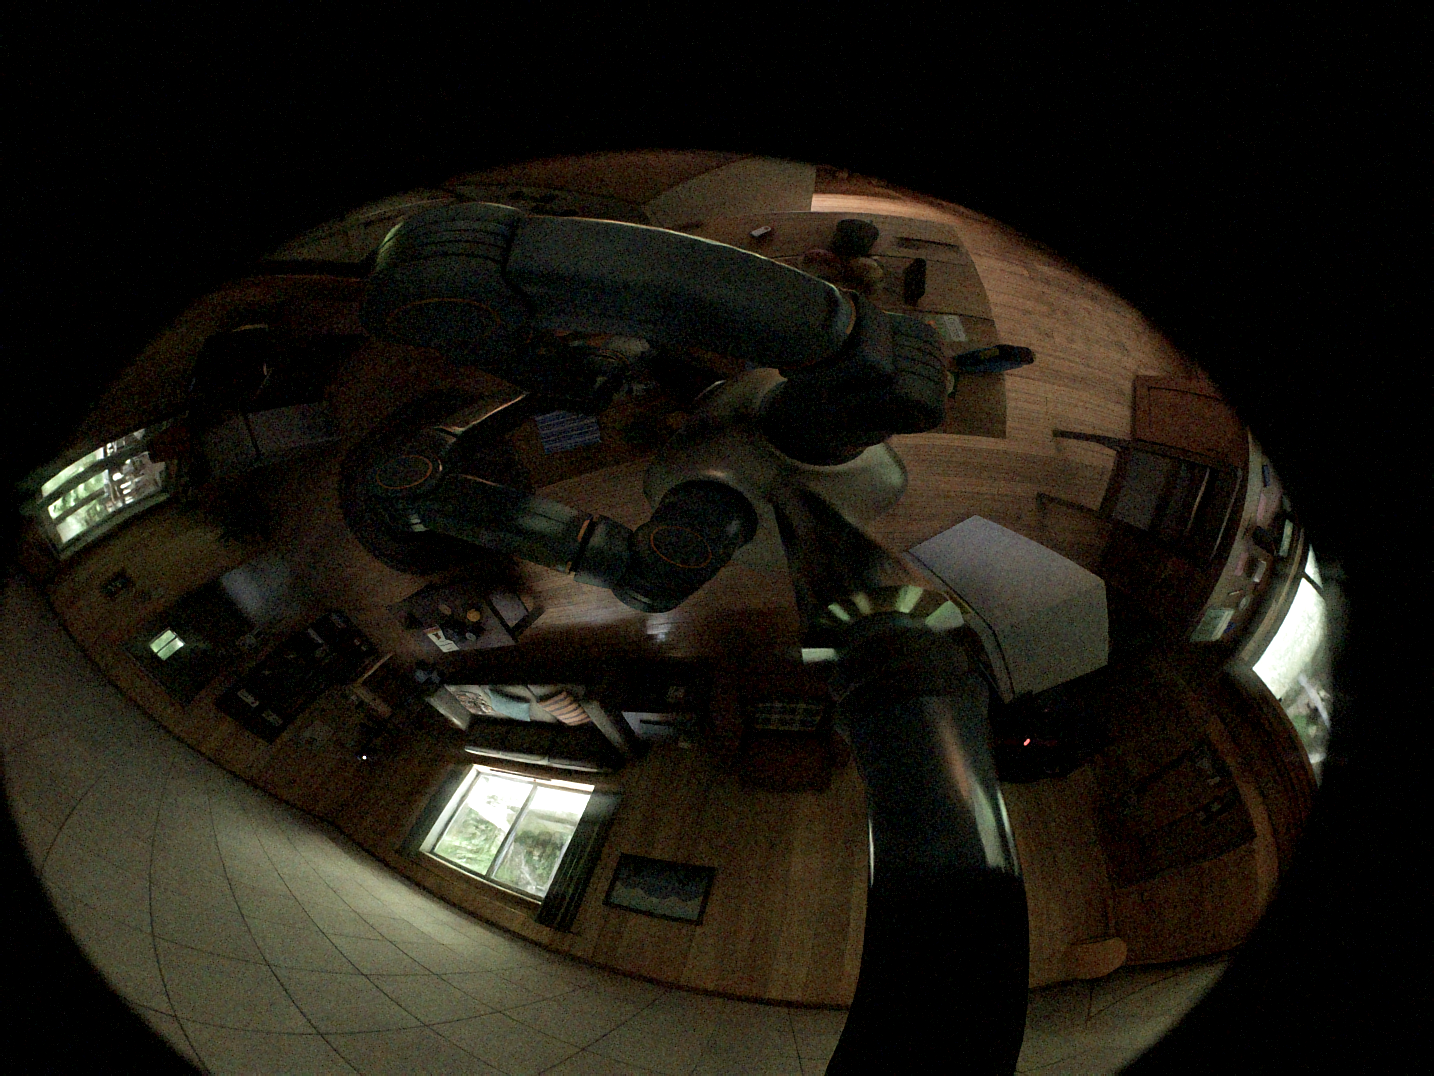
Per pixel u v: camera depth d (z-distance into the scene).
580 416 0.597
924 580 0.074
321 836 1.831
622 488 1.372
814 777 1.787
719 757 2.423
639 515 1.484
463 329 0.079
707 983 1.146
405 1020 0.321
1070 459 0.571
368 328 0.051
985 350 0.184
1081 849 0.952
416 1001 0.429
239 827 0.891
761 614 1.835
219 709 1.669
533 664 2.738
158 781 0.550
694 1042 0.552
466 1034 0.359
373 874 1.607
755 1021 0.751
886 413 0.165
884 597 0.075
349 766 2.979
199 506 1.045
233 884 0.444
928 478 0.961
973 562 0.896
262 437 0.678
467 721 2.922
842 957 1.095
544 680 2.269
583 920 1.585
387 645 3.096
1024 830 1.244
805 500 0.184
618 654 2.398
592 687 2.080
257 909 0.423
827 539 0.112
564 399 0.258
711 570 0.352
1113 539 0.708
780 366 0.142
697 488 0.392
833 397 0.168
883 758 0.052
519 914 1.659
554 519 0.314
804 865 1.607
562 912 1.577
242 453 0.642
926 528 1.151
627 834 2.061
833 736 1.838
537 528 0.307
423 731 3.491
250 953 0.230
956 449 0.805
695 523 0.373
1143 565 0.563
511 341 0.116
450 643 2.053
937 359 0.105
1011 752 1.317
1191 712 0.516
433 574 2.078
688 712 1.865
